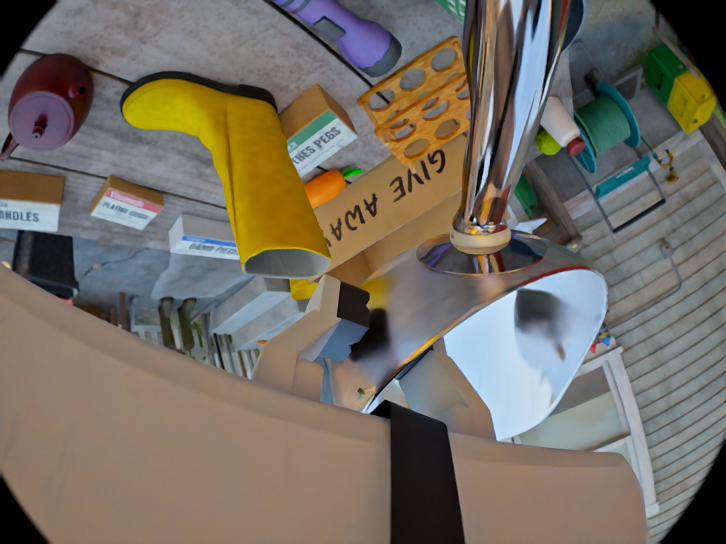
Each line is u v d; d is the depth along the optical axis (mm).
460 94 446
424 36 333
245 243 253
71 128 222
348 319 87
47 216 300
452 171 477
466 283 88
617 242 1951
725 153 1290
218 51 274
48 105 186
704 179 1498
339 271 711
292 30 282
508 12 50
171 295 2439
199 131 298
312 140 380
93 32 187
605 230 2008
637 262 1853
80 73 203
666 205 1717
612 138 1311
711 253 1478
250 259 284
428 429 60
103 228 430
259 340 3177
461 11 227
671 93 1390
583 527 54
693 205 1574
